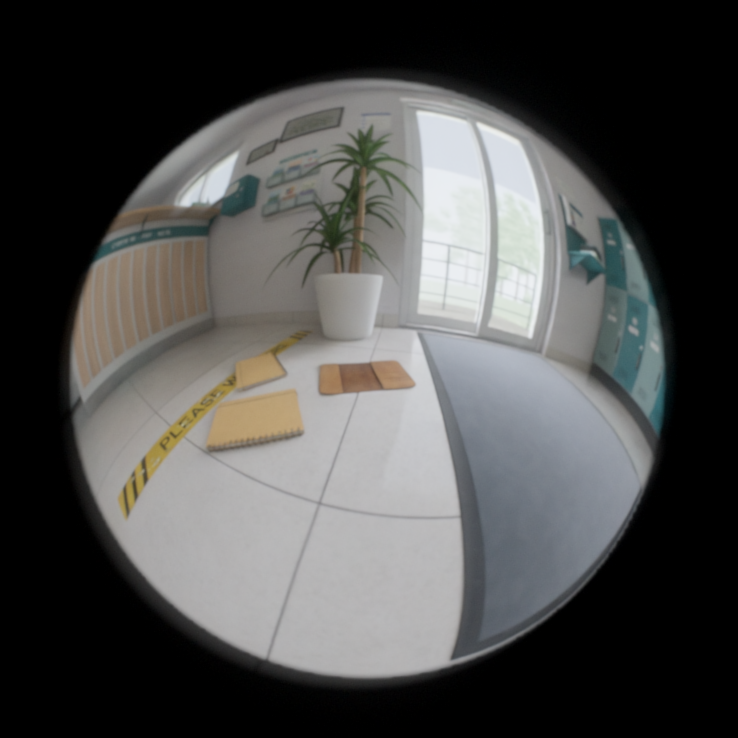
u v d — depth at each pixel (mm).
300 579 105
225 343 794
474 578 91
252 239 853
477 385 490
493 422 345
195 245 706
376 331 959
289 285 1012
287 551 136
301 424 323
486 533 145
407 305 1034
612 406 322
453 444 299
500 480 217
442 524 176
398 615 67
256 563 107
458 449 288
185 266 703
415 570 123
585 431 254
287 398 391
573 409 357
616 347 375
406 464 271
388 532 173
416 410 395
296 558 130
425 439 319
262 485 214
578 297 596
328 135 367
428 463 271
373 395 441
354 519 189
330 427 340
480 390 465
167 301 653
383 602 86
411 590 98
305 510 193
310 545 150
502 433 312
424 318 1109
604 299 433
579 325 691
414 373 551
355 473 255
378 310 1022
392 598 91
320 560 134
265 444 285
